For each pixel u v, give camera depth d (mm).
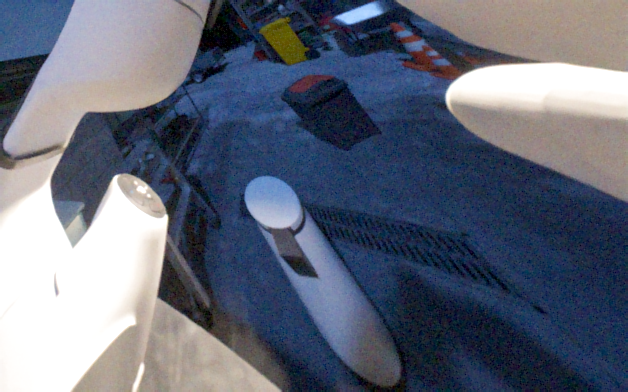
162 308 420
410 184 1155
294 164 1526
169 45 98
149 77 97
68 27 111
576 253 882
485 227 968
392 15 2239
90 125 2058
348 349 797
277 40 3441
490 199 1033
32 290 128
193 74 6107
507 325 801
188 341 366
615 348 755
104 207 178
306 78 1688
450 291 867
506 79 201
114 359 127
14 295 127
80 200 1692
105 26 92
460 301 848
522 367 753
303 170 1450
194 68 6236
